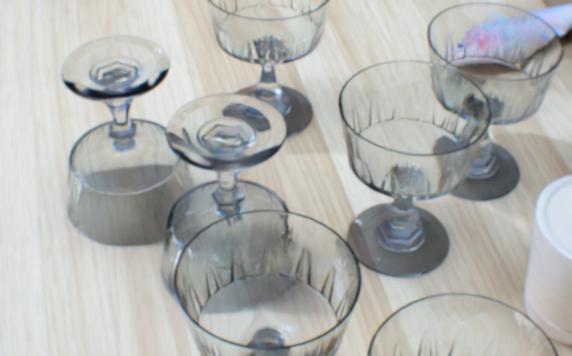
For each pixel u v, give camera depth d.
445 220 0.711
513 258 0.683
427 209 0.719
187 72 0.842
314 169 0.751
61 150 0.763
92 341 0.623
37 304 0.645
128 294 0.654
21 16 0.908
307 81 0.834
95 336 0.626
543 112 0.809
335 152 0.766
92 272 0.668
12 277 0.662
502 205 0.724
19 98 0.812
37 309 0.641
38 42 0.875
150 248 0.686
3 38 0.880
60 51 0.864
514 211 0.719
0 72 0.840
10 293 0.651
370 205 0.722
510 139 0.781
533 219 0.713
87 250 0.683
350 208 0.719
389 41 0.882
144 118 0.794
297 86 0.829
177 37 0.882
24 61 0.853
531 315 0.638
